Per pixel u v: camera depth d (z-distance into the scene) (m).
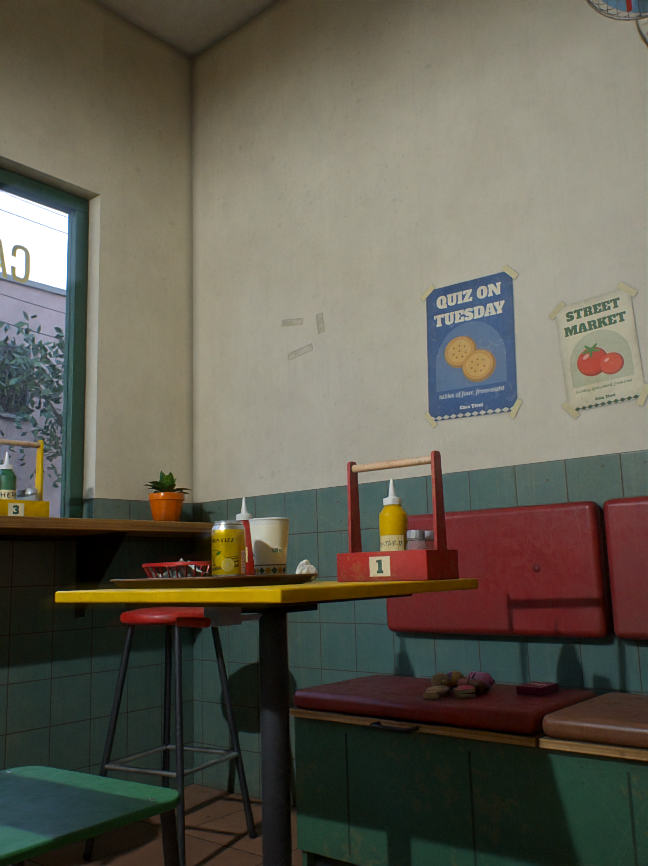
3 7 2.798
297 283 2.907
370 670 2.506
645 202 2.096
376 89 2.759
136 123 3.191
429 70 2.616
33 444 2.530
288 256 2.953
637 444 2.040
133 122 3.180
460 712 1.754
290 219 2.968
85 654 2.705
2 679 2.476
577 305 2.186
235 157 3.216
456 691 1.857
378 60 2.768
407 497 2.487
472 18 2.526
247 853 2.215
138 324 3.064
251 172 3.142
